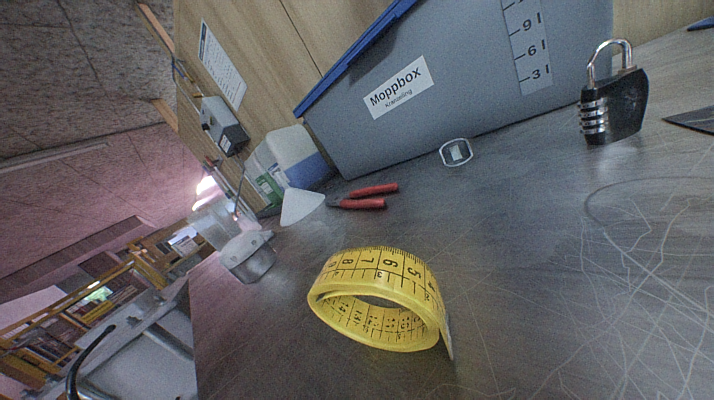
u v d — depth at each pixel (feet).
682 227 0.206
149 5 3.037
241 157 3.874
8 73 2.663
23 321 5.851
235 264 0.722
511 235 0.334
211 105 2.817
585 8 0.502
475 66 0.719
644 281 0.188
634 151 0.335
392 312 0.313
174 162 9.941
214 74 2.708
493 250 0.328
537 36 0.585
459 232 0.412
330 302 0.311
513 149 0.597
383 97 0.986
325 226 0.905
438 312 0.203
